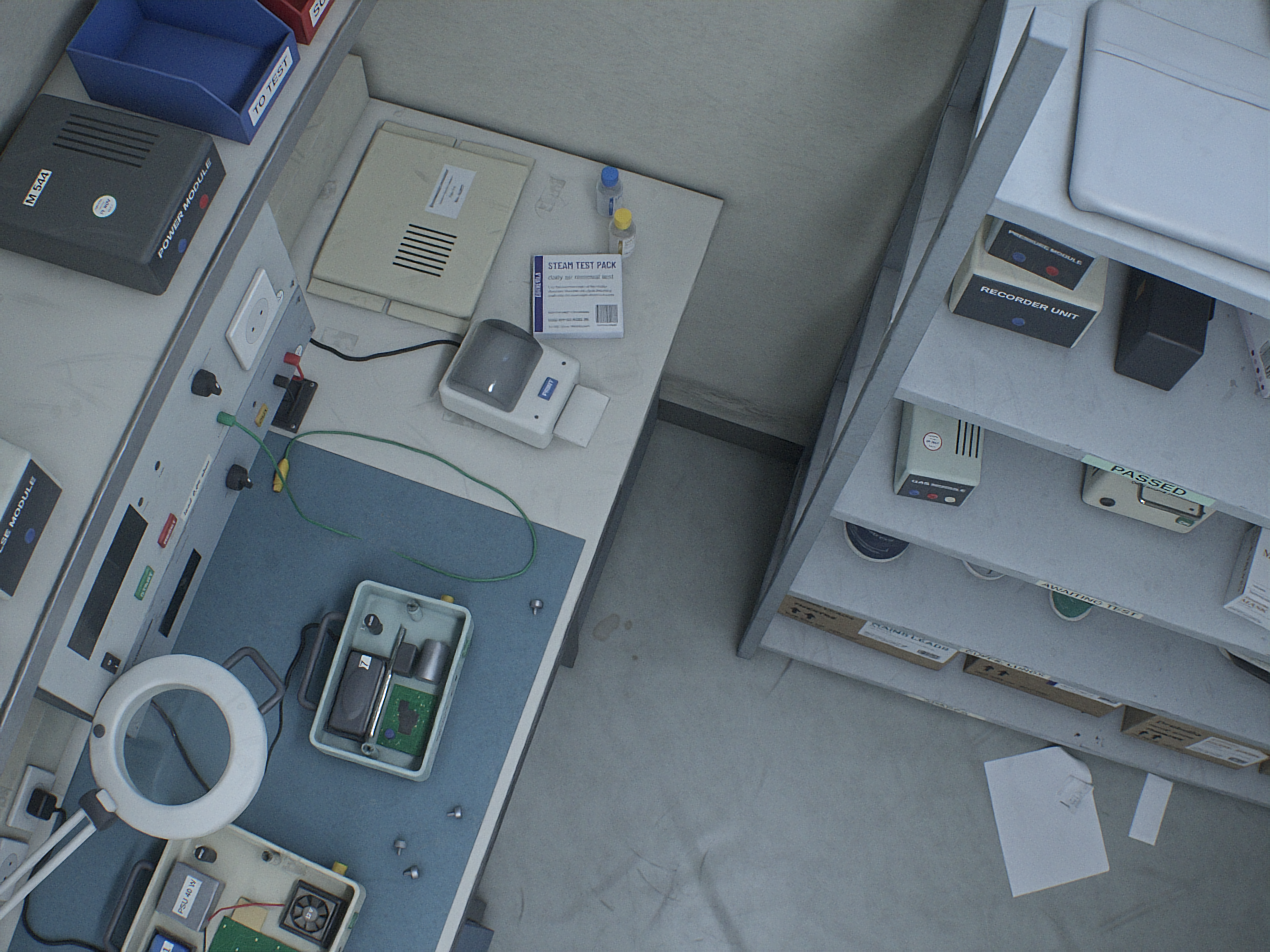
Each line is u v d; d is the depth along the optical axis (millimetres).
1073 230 1048
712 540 2722
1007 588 2167
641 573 2692
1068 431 1393
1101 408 1405
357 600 1647
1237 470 1387
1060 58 870
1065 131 1074
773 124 1765
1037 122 1075
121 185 1168
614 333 1857
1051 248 1285
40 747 1556
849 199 1866
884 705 2616
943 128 1523
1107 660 2130
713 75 1710
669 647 2641
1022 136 962
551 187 1955
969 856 2515
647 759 2562
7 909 1197
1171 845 2531
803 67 1633
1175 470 1383
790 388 2480
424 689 1659
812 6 1522
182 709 1663
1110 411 1404
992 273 1343
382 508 1770
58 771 1625
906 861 2509
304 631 1682
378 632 1671
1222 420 1407
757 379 2492
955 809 2548
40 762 1567
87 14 1325
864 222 1906
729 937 2447
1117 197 1030
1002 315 1401
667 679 2619
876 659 2506
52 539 1119
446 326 1859
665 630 2653
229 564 1734
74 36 1205
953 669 2504
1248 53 1099
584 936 2437
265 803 1627
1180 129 1059
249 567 1733
